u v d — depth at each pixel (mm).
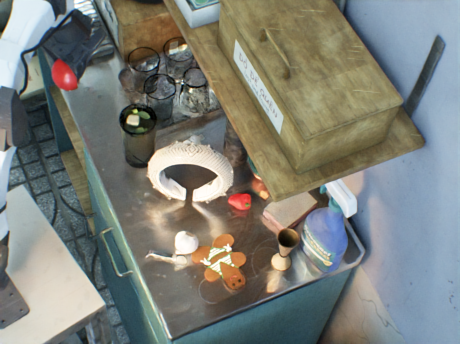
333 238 1581
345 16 1451
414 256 1516
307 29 1284
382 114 1234
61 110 2291
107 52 1939
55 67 1640
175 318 1611
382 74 1247
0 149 1374
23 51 1342
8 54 1341
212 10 1404
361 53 1266
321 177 1278
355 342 1962
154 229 1712
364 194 1629
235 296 1645
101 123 1844
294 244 1617
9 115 1328
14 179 2667
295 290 1681
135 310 1936
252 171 1774
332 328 2084
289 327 1925
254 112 1335
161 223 1721
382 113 1232
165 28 1896
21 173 2681
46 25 1411
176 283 1651
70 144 2620
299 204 1735
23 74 1381
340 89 1225
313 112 1199
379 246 1646
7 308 1557
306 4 1312
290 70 1238
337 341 2082
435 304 1502
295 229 1737
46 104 2834
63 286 1599
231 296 1645
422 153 1360
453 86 1209
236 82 1365
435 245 1426
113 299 2375
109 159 1795
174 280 1654
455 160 1272
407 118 1351
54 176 2684
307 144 1202
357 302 1862
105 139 1822
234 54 1341
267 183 1270
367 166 1308
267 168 1279
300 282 1672
